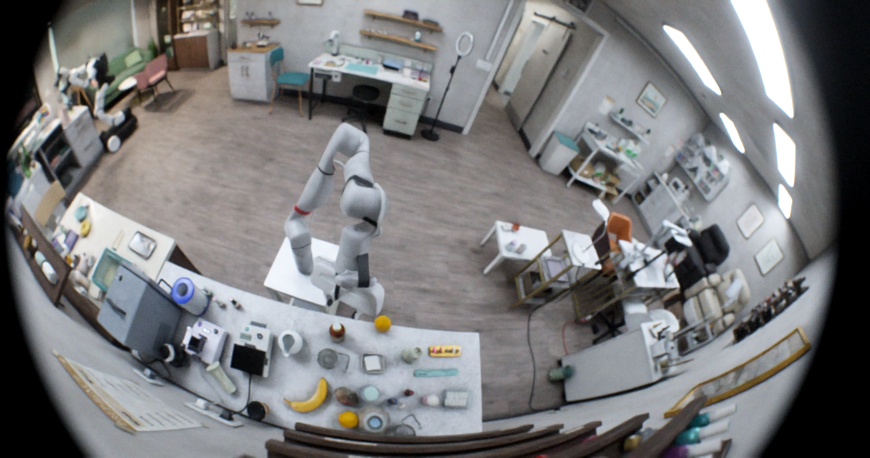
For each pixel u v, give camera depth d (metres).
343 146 0.721
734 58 0.584
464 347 0.930
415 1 2.277
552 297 1.882
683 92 2.456
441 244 2.253
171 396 0.331
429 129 3.429
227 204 1.830
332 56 2.632
